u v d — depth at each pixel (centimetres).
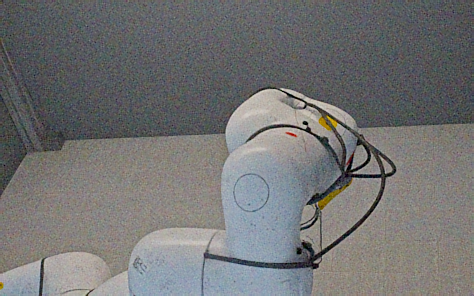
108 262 140.2
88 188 159.0
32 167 168.9
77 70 161.2
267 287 64.7
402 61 145.6
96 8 150.4
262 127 76.4
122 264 139.1
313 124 77.3
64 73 162.3
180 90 159.6
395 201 138.4
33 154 172.9
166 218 146.7
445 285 121.4
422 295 120.7
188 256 67.6
